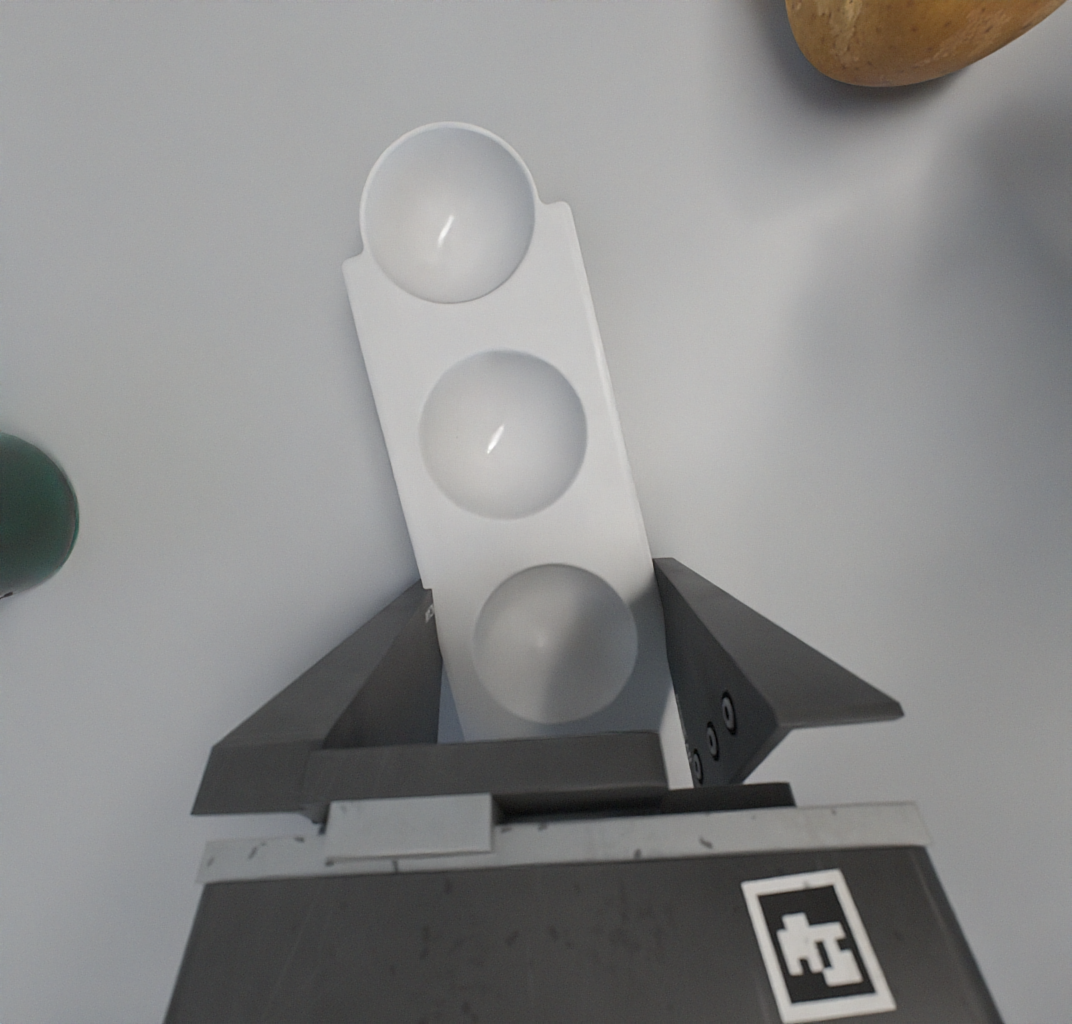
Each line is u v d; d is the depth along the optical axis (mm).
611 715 165
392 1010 63
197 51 174
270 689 192
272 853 74
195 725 194
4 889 200
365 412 183
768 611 187
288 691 102
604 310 179
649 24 171
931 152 173
